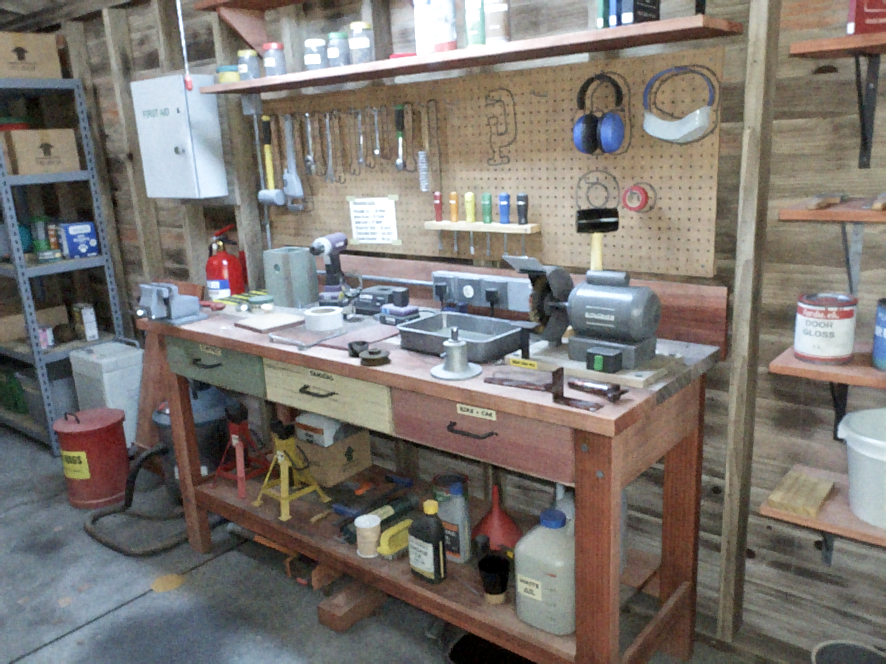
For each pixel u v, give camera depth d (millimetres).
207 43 3104
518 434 1667
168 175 3040
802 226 1822
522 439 1663
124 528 3022
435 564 2023
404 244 2502
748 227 1809
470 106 2206
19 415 4110
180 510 3142
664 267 1941
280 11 2654
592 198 2025
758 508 2061
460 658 2137
